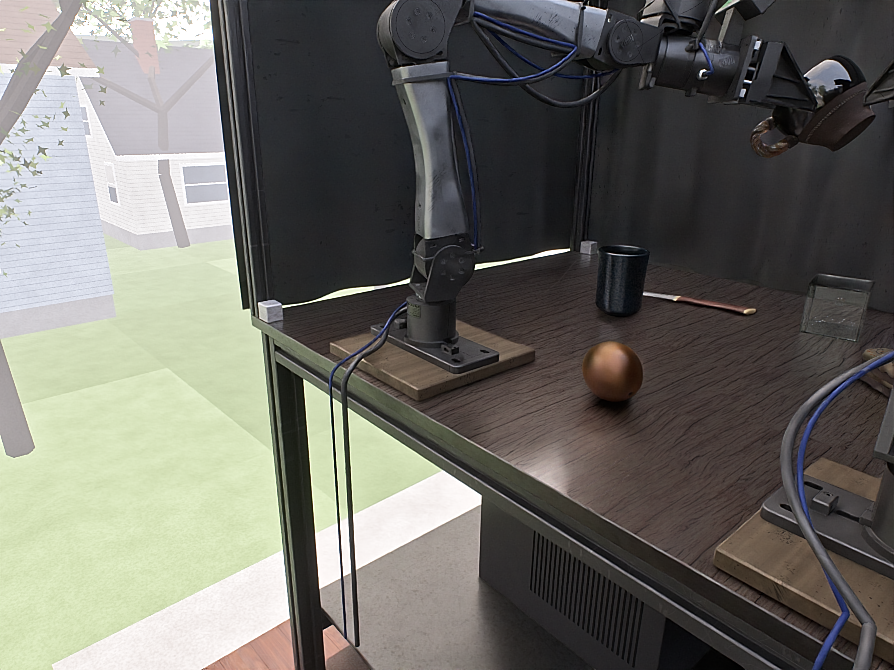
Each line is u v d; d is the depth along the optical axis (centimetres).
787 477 40.6
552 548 106.1
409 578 124.6
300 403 101.8
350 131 103.4
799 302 107.5
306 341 86.4
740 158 116.3
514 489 58.5
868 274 105.6
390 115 106.0
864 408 68.1
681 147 126.2
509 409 67.0
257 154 88.9
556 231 146.2
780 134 112.0
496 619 114.7
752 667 42.8
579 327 93.4
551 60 130.6
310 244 102.2
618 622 97.9
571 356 82.0
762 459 57.7
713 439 61.2
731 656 43.9
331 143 101.9
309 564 112.4
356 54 100.0
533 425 63.6
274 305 93.7
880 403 69.4
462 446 61.7
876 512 42.2
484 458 59.4
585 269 129.2
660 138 128.1
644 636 94.3
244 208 91.6
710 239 123.8
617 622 98.0
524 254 139.6
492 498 61.4
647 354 83.0
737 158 116.7
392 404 70.4
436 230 72.5
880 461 57.6
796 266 113.4
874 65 98.0
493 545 119.0
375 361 75.4
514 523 112.7
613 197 140.2
